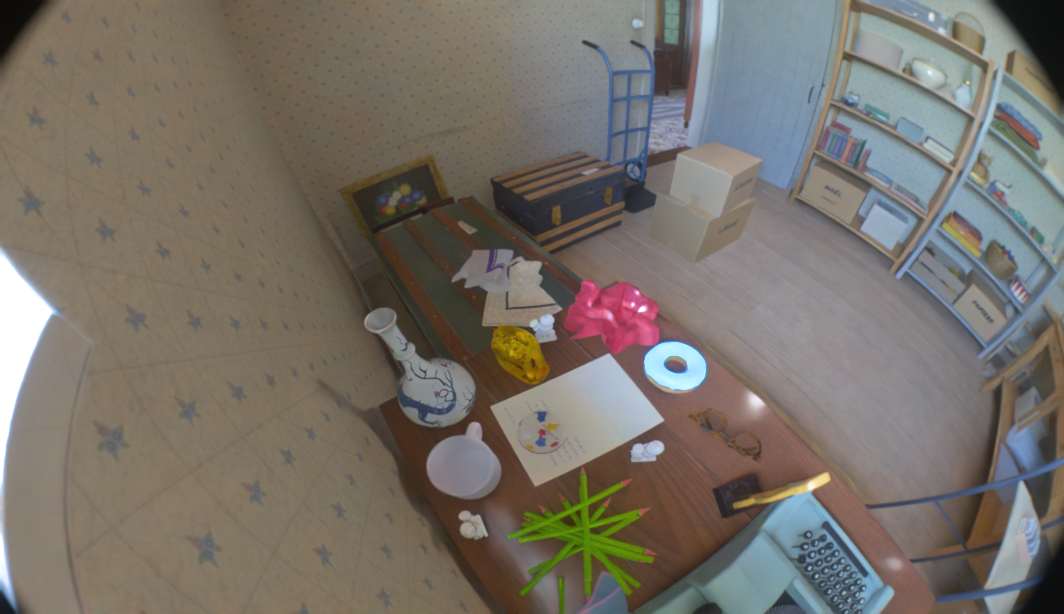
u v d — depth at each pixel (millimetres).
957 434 763
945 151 768
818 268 1593
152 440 96
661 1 3098
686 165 1394
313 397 339
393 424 497
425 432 485
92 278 88
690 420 455
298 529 164
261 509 145
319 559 159
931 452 781
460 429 485
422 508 433
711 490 384
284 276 473
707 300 1516
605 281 1654
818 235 1792
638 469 420
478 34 1148
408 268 1103
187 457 114
